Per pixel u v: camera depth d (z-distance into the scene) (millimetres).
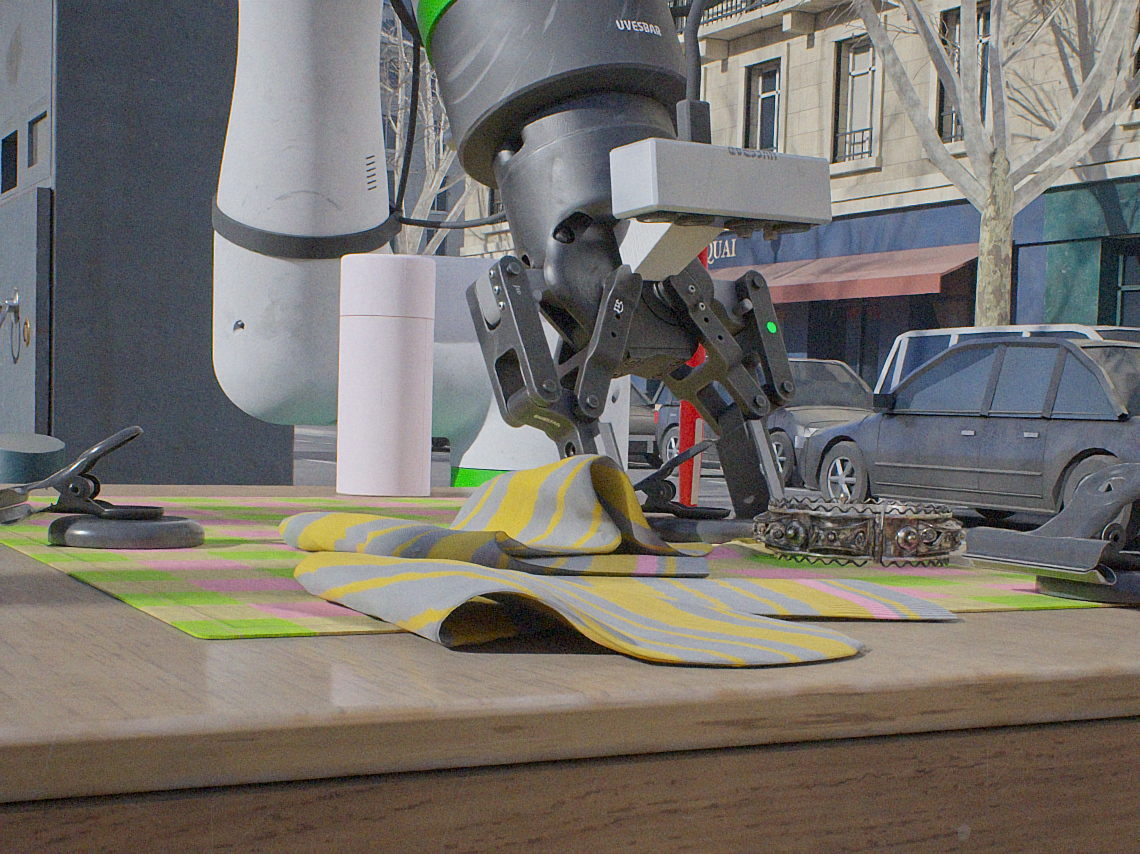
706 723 327
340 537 554
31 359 1947
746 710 331
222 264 1240
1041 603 488
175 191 1986
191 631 374
